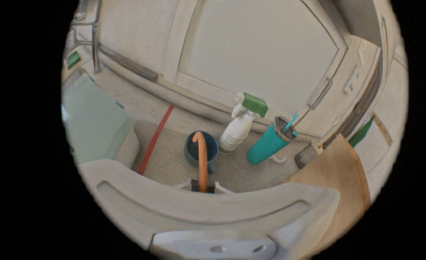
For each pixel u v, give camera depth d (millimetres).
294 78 358
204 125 398
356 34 213
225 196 59
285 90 383
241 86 368
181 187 66
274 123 284
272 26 270
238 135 271
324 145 843
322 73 349
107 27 190
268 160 388
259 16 256
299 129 557
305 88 383
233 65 329
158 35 275
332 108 494
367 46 261
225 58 317
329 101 458
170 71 318
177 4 235
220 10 245
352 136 1030
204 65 325
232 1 234
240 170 308
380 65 309
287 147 503
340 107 503
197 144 311
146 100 328
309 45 294
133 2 188
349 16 181
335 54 302
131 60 302
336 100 461
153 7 223
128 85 312
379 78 393
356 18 150
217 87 359
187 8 227
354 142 872
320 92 387
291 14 247
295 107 433
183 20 243
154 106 334
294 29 271
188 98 386
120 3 164
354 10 132
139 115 267
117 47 258
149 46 289
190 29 266
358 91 446
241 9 246
